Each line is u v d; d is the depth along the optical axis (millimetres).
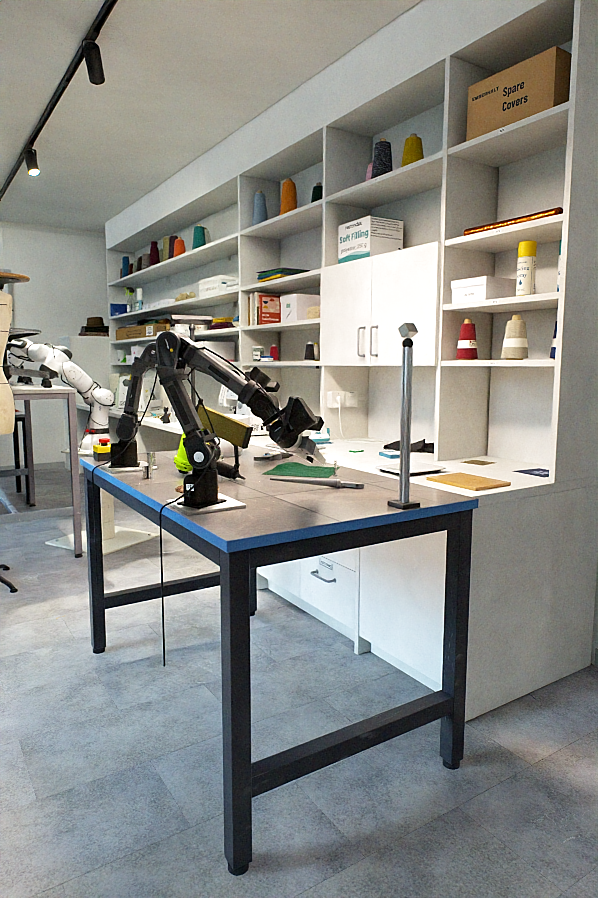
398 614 2172
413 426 3036
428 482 2067
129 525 4320
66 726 1923
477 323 2556
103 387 6418
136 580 3222
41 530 4188
